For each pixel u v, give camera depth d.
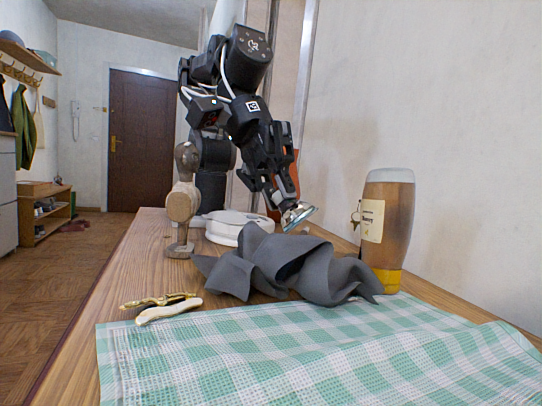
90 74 4.029
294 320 0.260
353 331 0.252
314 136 0.790
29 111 2.969
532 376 0.219
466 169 0.380
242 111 0.440
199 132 0.625
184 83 0.707
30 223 2.655
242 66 0.424
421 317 0.293
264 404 0.165
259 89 1.748
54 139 3.921
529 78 0.318
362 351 0.208
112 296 0.268
